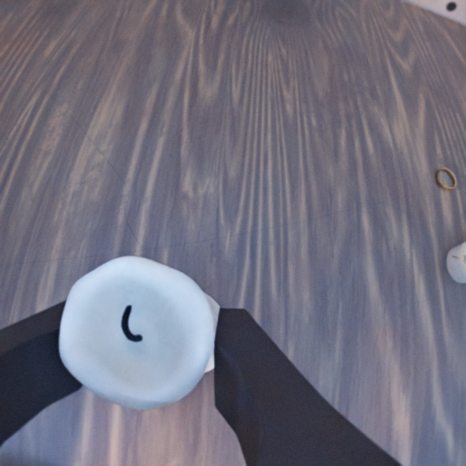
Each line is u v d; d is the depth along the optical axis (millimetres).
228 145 232
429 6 346
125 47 270
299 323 189
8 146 224
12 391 65
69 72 256
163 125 236
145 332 83
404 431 164
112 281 81
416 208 223
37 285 187
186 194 216
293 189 222
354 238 211
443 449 158
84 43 273
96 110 240
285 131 240
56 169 218
